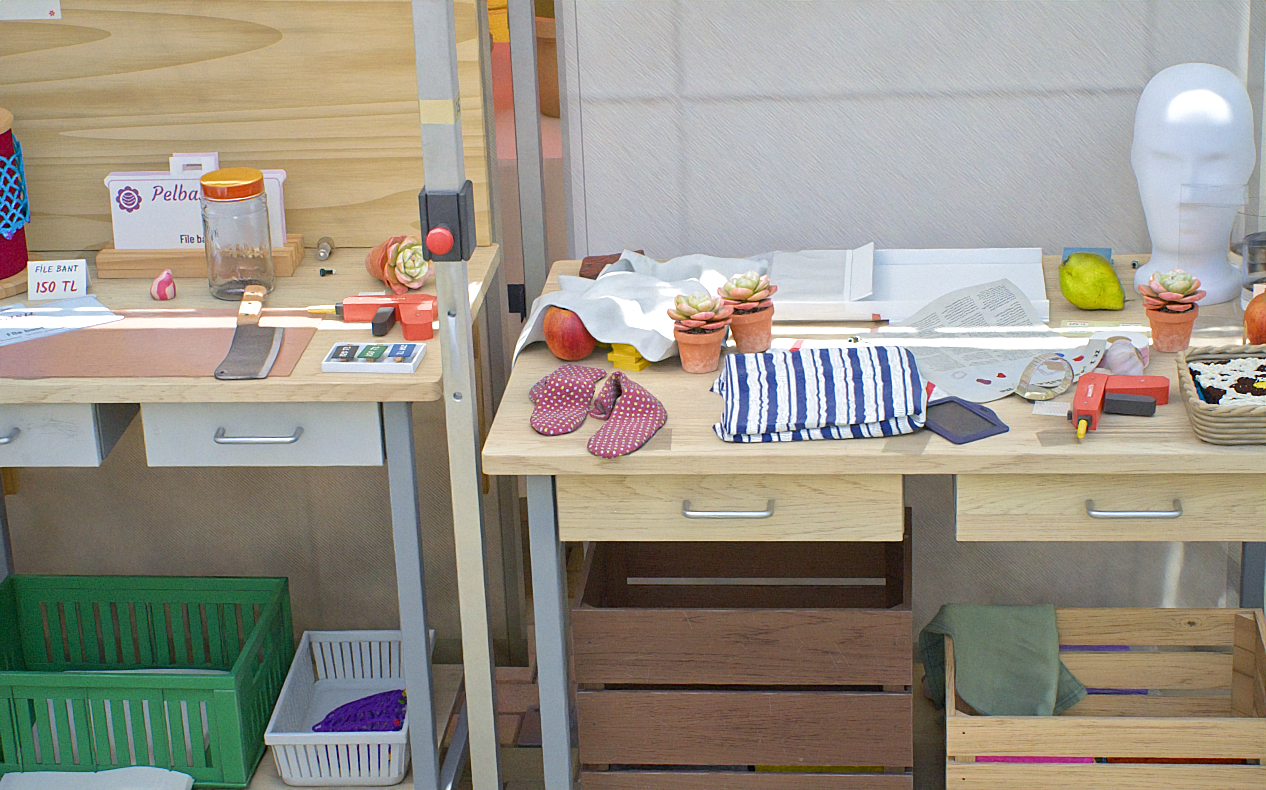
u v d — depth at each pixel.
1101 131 3.602
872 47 3.588
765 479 3.051
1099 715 3.511
